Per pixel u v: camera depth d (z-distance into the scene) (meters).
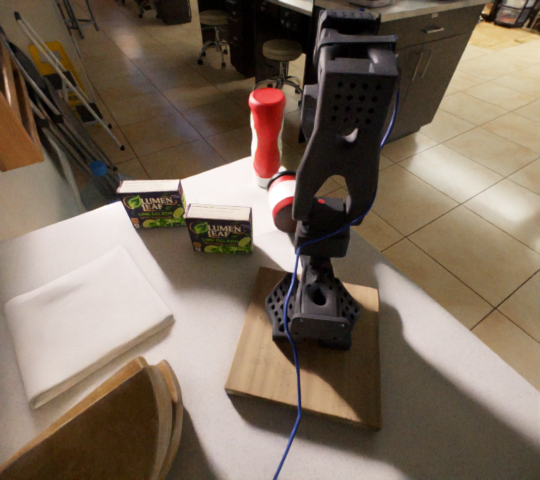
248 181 0.539
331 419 0.287
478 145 2.338
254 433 0.282
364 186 0.250
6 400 0.297
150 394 0.174
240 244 0.406
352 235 0.454
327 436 0.281
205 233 0.393
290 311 0.332
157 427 0.168
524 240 1.670
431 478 0.261
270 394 0.290
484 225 1.744
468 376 0.319
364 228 1.714
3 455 0.268
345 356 0.316
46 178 1.168
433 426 0.288
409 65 1.768
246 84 3.068
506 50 3.945
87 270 0.397
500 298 1.417
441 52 1.855
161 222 0.449
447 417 0.293
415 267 1.532
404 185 1.986
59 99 1.515
